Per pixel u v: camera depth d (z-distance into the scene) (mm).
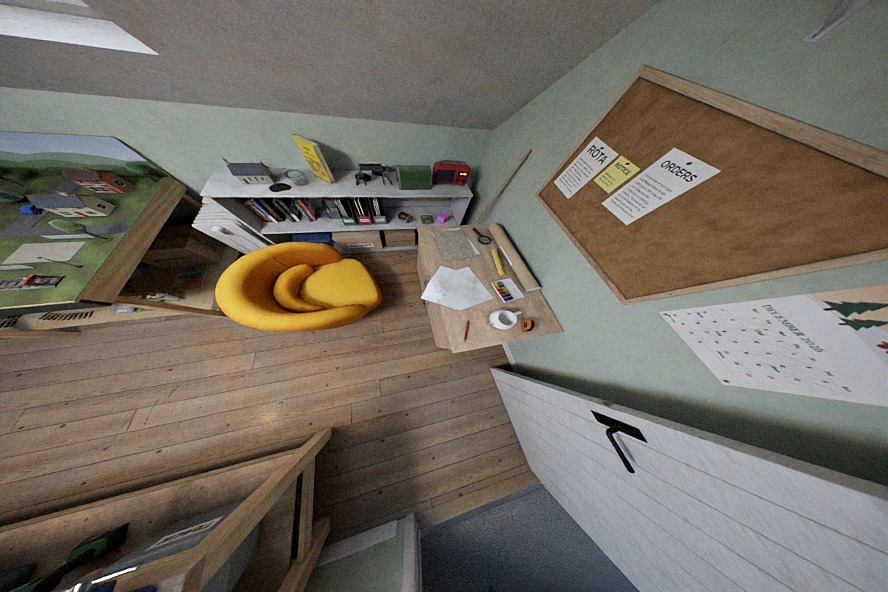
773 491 326
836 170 315
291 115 967
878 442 327
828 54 311
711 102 413
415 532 939
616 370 735
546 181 865
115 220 928
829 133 312
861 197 302
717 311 469
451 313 900
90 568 704
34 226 855
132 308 1208
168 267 1392
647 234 563
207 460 1037
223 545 502
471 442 1240
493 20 509
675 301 540
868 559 263
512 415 1284
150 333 1306
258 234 1434
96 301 777
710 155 431
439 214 1637
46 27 533
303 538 817
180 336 1321
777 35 345
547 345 1087
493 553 1006
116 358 1210
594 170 670
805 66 328
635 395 686
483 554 1000
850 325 331
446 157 1341
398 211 1688
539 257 1021
